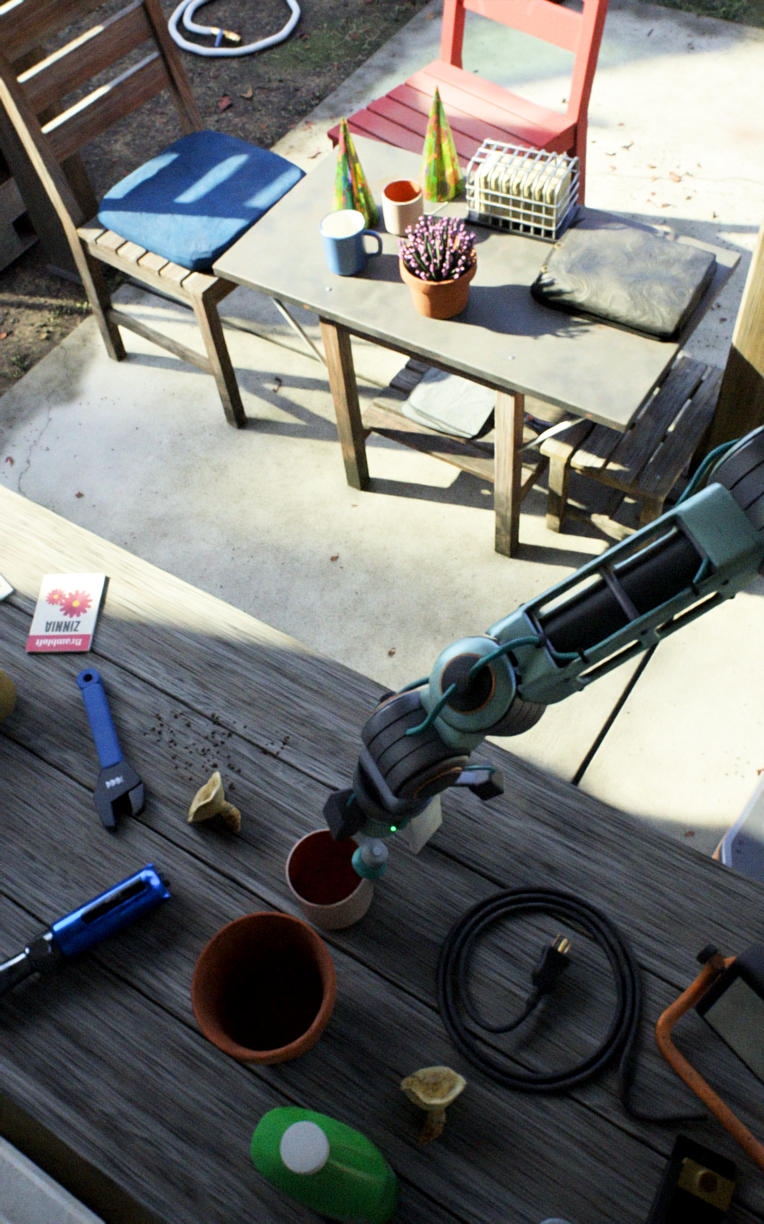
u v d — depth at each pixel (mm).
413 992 1045
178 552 2461
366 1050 1018
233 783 1184
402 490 2512
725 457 742
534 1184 945
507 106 2587
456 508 2470
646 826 1120
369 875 966
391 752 808
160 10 2411
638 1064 993
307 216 2185
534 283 2004
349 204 2101
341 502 2506
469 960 1057
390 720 813
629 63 3426
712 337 2714
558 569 2352
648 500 2145
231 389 2557
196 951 1083
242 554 2443
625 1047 997
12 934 1108
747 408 2005
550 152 2546
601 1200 934
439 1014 1034
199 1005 953
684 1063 978
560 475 2242
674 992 1026
